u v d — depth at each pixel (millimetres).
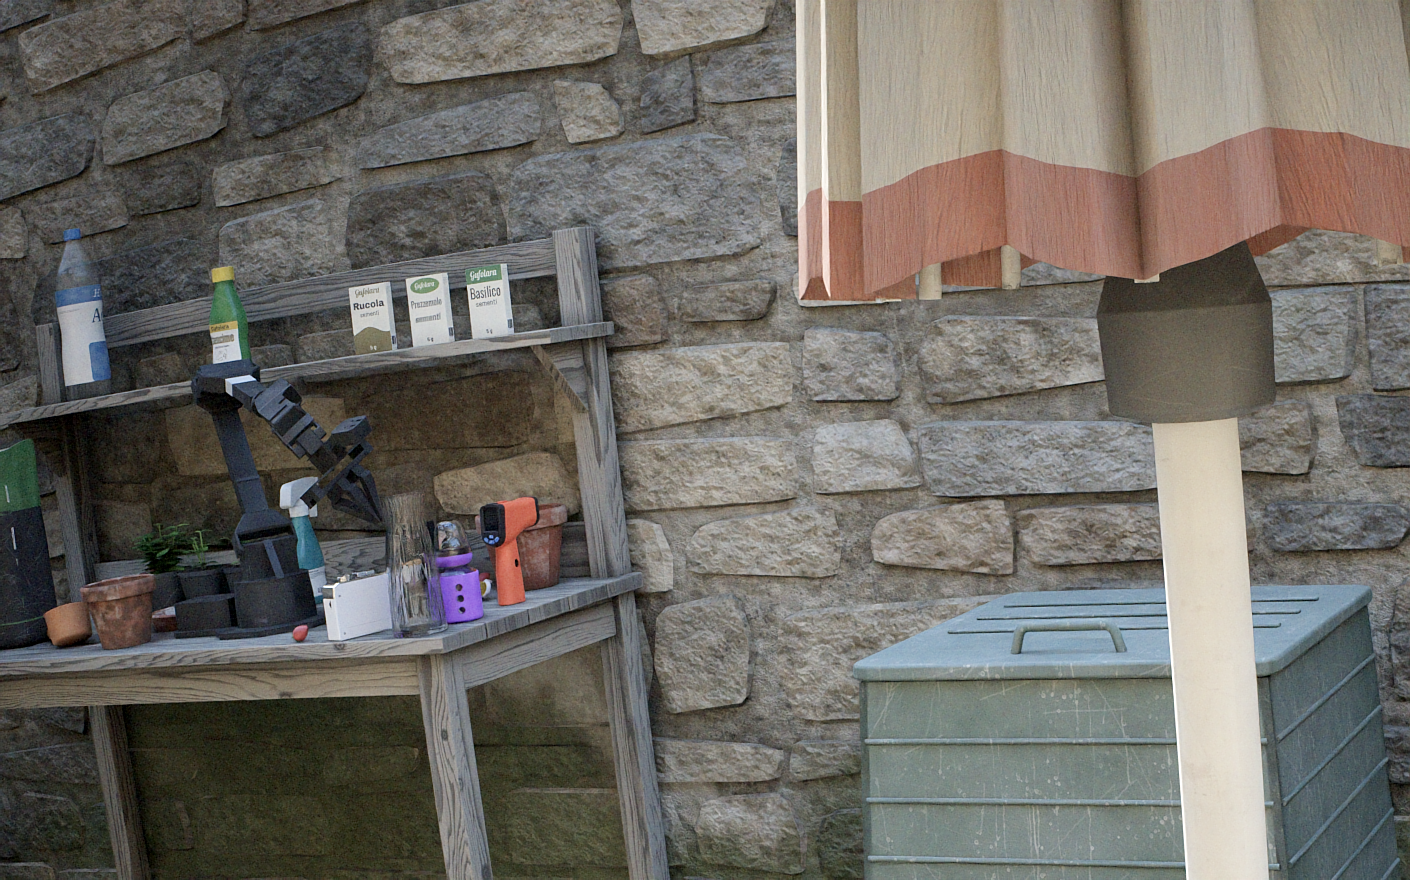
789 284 3342
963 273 1070
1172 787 2632
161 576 3772
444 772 3155
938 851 2777
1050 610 3033
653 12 3283
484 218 3513
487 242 3524
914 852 2791
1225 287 915
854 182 861
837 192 860
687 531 3535
